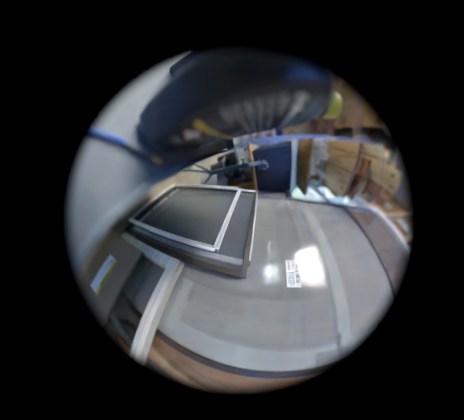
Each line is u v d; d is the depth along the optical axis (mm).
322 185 899
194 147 105
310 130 2449
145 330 89
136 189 60
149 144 58
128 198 53
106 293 97
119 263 180
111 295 104
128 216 346
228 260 277
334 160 554
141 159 59
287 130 2752
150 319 115
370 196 416
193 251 286
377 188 327
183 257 262
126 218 335
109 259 167
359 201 611
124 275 166
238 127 74
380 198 394
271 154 674
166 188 598
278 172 765
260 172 818
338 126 1191
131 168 52
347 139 453
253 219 395
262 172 812
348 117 774
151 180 74
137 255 227
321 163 770
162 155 81
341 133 1392
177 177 691
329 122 1334
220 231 332
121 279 153
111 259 172
